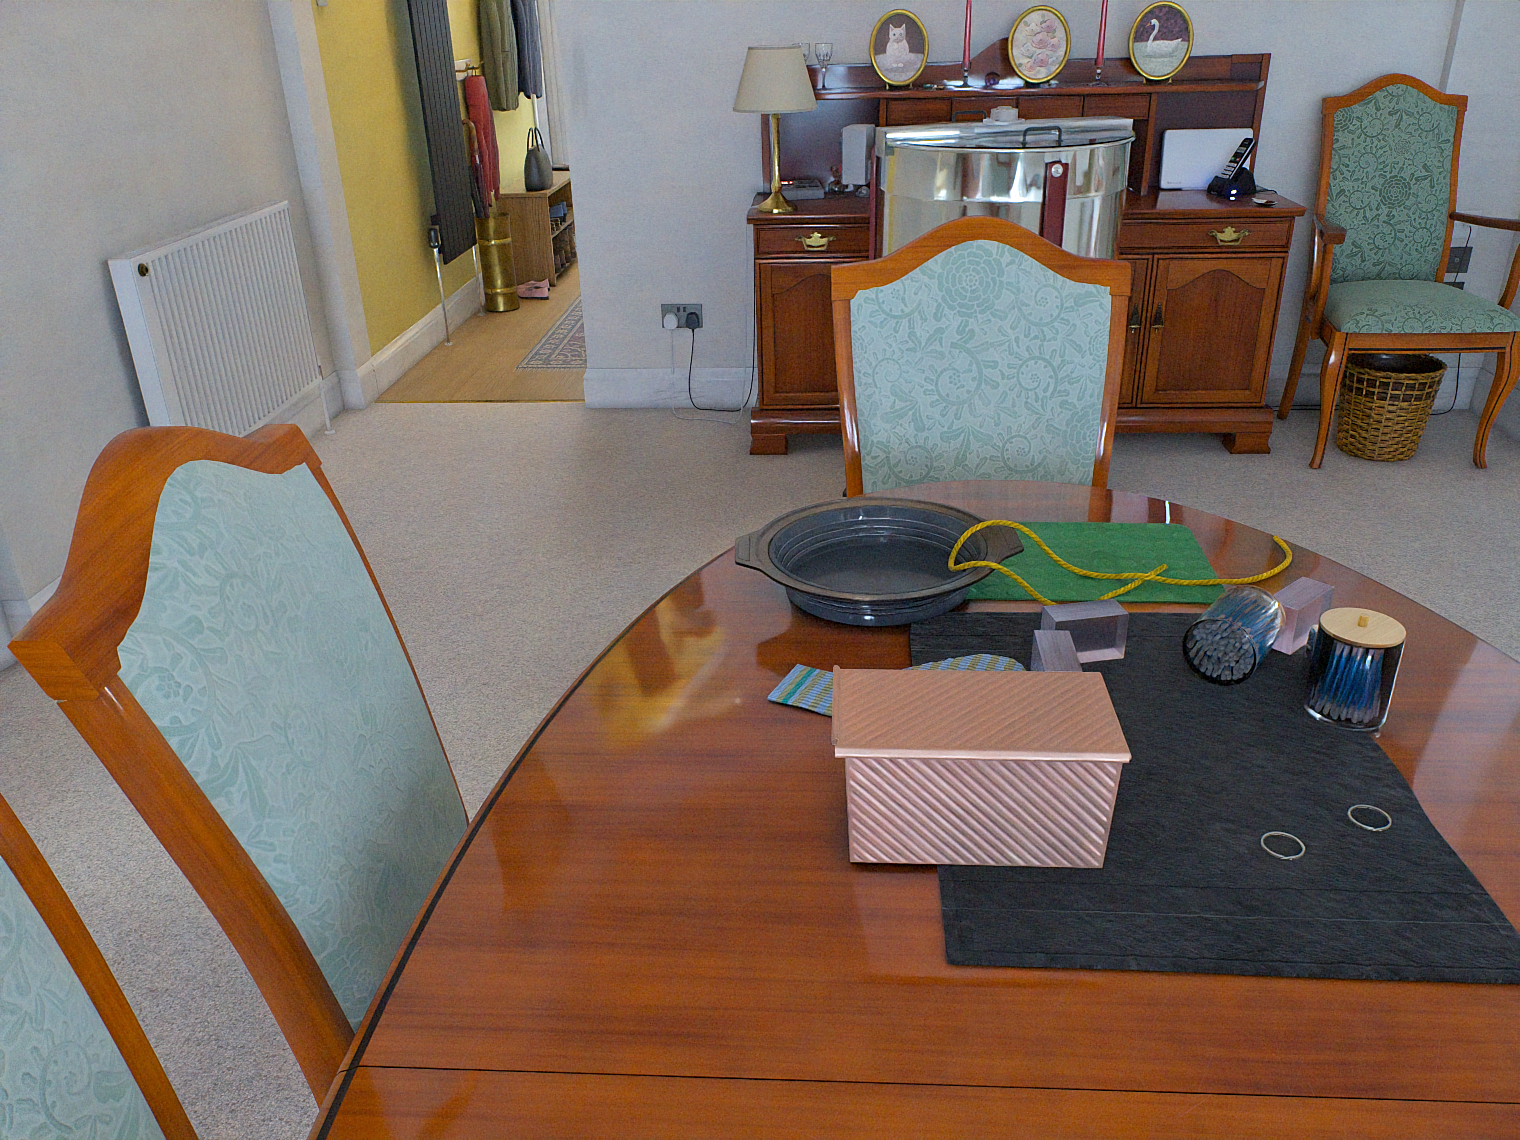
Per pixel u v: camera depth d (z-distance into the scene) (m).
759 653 1.222
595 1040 0.773
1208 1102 0.719
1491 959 0.813
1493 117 3.755
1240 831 0.942
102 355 3.020
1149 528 1.474
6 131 2.670
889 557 1.407
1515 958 0.814
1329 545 3.177
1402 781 0.996
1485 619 2.792
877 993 0.804
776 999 0.801
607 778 1.033
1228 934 0.841
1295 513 3.373
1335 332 3.486
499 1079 0.747
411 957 0.845
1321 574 1.353
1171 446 3.884
